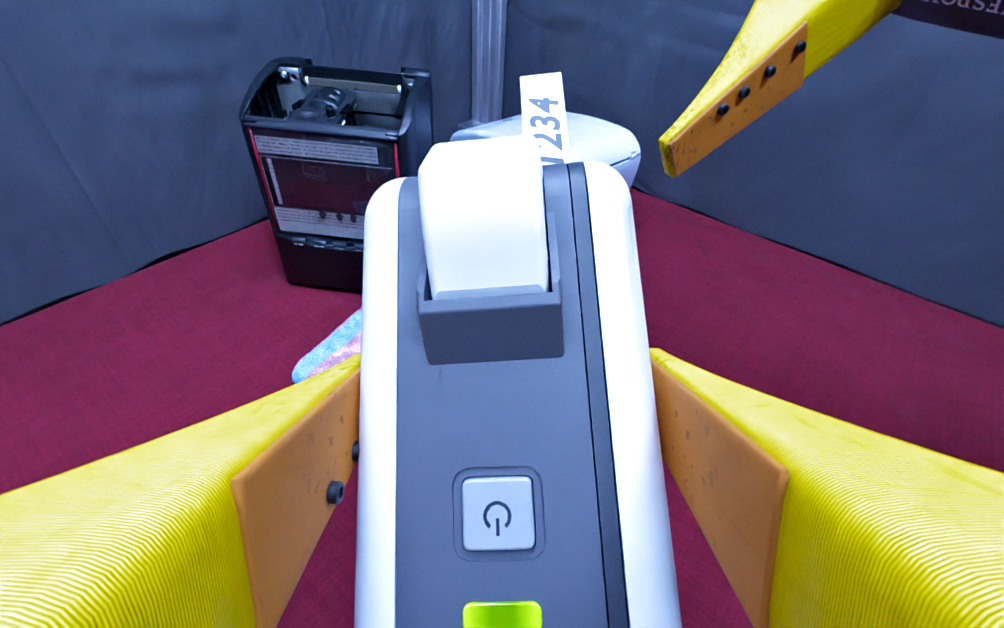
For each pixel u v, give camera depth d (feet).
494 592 0.236
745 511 0.182
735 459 0.190
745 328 1.664
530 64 2.467
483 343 0.257
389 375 0.266
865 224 1.880
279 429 0.198
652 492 0.245
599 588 0.232
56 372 1.354
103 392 1.312
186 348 1.449
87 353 1.413
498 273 0.249
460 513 0.247
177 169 1.675
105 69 1.409
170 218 1.742
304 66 1.472
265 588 0.173
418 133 1.427
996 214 1.608
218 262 1.778
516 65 2.528
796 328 1.680
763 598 0.171
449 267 0.249
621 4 2.045
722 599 1.006
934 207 1.710
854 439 0.174
